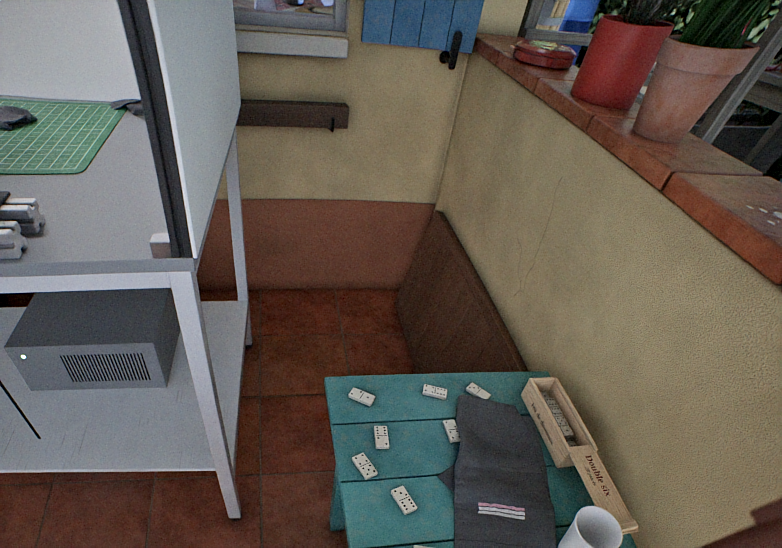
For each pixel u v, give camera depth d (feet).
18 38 3.173
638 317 2.498
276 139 4.907
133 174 2.649
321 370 5.640
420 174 5.418
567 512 2.523
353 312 6.384
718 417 2.014
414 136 5.029
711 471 2.064
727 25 2.072
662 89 2.273
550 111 3.131
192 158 1.904
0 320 4.729
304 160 5.143
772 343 1.752
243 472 4.679
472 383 3.043
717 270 1.970
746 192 2.023
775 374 1.746
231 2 3.029
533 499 2.500
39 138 2.922
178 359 4.529
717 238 1.931
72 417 3.994
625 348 2.628
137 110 3.283
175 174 1.763
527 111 3.427
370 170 5.324
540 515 2.449
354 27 4.121
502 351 4.018
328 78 4.454
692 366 2.147
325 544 4.276
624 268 2.572
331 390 2.942
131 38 1.392
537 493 2.544
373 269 6.504
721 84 2.190
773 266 1.699
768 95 7.206
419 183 5.515
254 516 4.390
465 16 3.929
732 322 1.916
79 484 4.424
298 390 5.411
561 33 4.281
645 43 2.539
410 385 3.024
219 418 3.141
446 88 4.630
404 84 4.566
